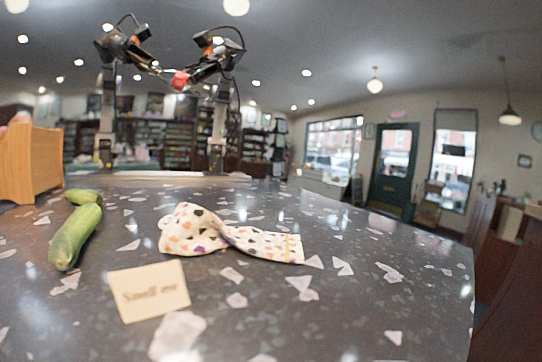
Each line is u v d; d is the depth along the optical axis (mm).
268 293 152
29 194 140
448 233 2139
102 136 472
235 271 180
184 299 118
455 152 2077
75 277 87
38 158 170
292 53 2286
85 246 137
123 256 152
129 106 3460
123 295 84
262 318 120
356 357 81
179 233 186
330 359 82
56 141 248
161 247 176
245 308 129
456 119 1955
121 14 898
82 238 127
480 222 988
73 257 94
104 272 115
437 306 115
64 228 103
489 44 588
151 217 280
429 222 2276
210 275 165
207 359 74
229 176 807
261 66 2810
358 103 3879
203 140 4694
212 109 4584
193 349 79
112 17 873
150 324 86
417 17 898
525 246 165
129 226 225
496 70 818
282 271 192
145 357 59
